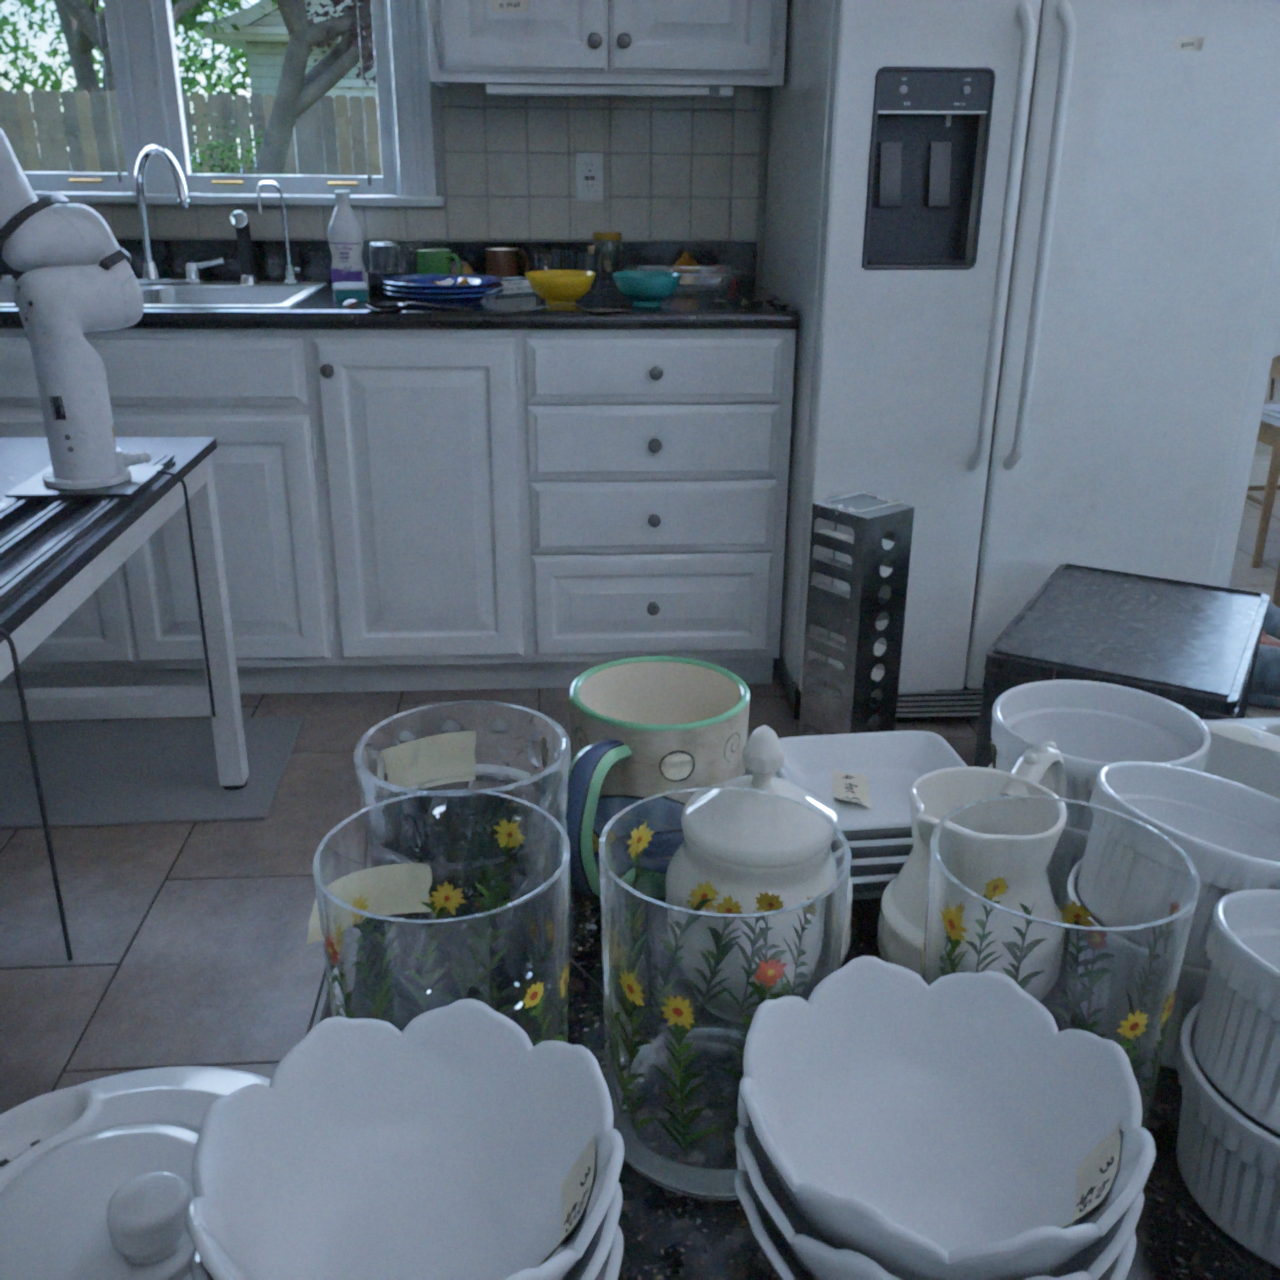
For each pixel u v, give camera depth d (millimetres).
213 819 2456
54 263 1865
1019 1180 352
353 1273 323
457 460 2768
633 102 3104
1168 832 440
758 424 2781
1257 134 2432
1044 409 2600
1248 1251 389
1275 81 2400
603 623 2932
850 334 2518
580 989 506
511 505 2812
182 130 3123
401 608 2884
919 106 2372
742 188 3193
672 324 2677
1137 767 508
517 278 2959
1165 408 2616
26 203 1833
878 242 2559
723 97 2927
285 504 2784
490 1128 358
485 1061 361
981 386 2574
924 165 2512
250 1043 1852
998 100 2379
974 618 2768
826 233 2453
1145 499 2686
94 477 1901
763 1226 332
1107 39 2353
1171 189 2458
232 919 2149
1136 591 2491
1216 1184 395
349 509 2791
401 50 3025
